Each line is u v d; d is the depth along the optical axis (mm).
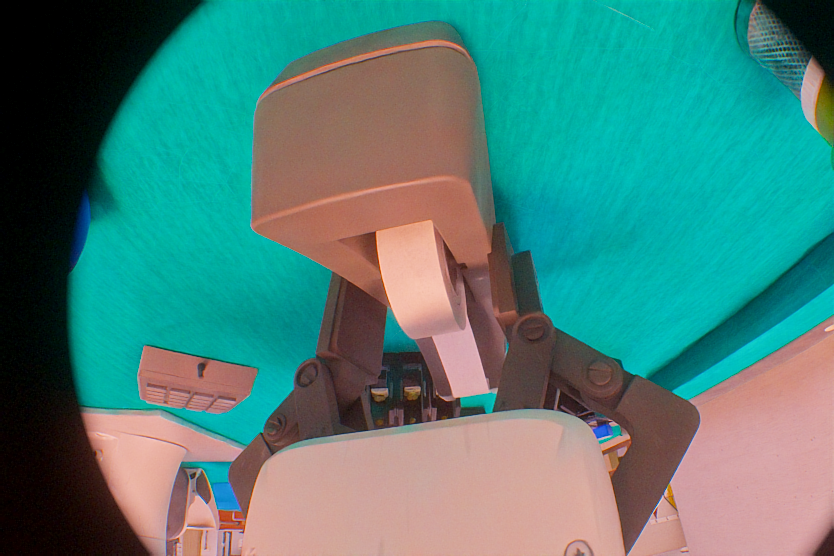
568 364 100
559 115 129
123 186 126
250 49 95
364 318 142
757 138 144
